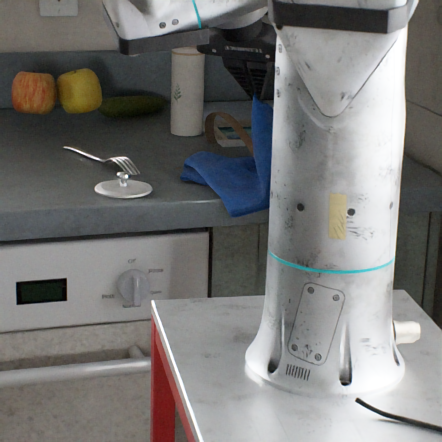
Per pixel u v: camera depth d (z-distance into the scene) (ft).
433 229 5.826
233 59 5.270
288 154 3.551
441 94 5.889
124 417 5.592
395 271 5.832
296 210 3.571
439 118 5.937
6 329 5.263
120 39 4.395
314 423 3.482
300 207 3.561
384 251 3.632
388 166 3.542
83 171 5.688
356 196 3.514
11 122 6.627
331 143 3.464
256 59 5.194
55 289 5.270
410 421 3.481
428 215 5.793
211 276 5.545
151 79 7.151
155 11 4.347
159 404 4.429
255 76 5.321
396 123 3.521
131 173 5.621
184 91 6.356
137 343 5.496
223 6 4.421
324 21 3.315
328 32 3.336
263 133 5.371
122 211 5.188
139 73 7.117
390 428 3.466
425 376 3.816
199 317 4.237
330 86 3.388
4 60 6.854
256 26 5.072
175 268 5.418
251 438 3.383
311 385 3.652
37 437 5.487
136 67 7.101
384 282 3.673
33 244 5.193
